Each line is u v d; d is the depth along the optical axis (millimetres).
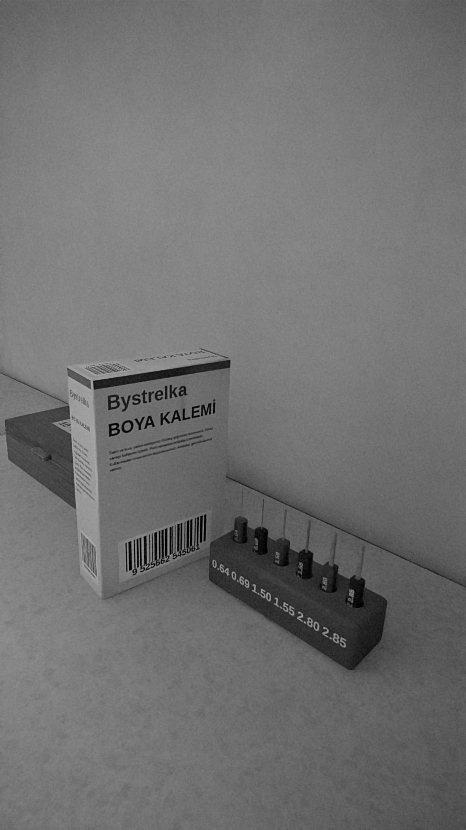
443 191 344
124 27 505
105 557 343
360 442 429
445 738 268
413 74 341
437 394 377
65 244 653
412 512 411
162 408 338
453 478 382
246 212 455
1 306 807
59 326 705
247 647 320
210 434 369
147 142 518
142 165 530
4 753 251
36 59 610
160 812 229
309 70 388
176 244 522
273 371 474
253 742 261
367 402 416
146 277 563
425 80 337
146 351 591
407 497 411
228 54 432
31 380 794
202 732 265
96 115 560
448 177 340
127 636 324
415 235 363
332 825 227
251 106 429
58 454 461
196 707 279
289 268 438
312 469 468
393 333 389
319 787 242
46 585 365
